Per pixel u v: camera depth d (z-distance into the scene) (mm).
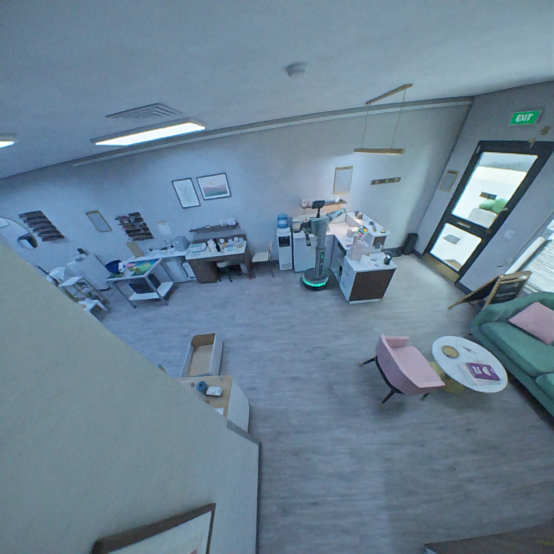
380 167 2963
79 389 281
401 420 1688
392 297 2986
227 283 3928
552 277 1819
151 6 413
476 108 2330
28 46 434
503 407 1623
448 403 1732
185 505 503
